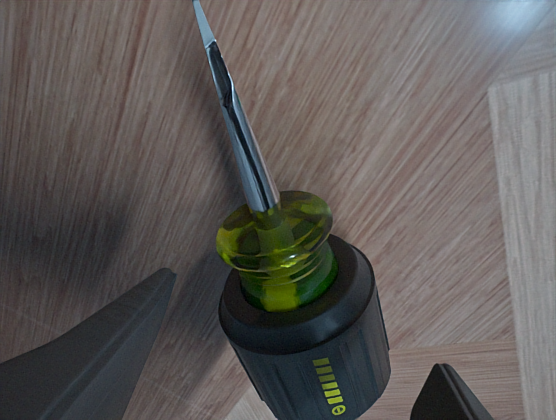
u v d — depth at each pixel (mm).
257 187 94
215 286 150
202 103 114
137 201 136
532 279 126
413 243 127
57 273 161
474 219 119
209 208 132
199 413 196
